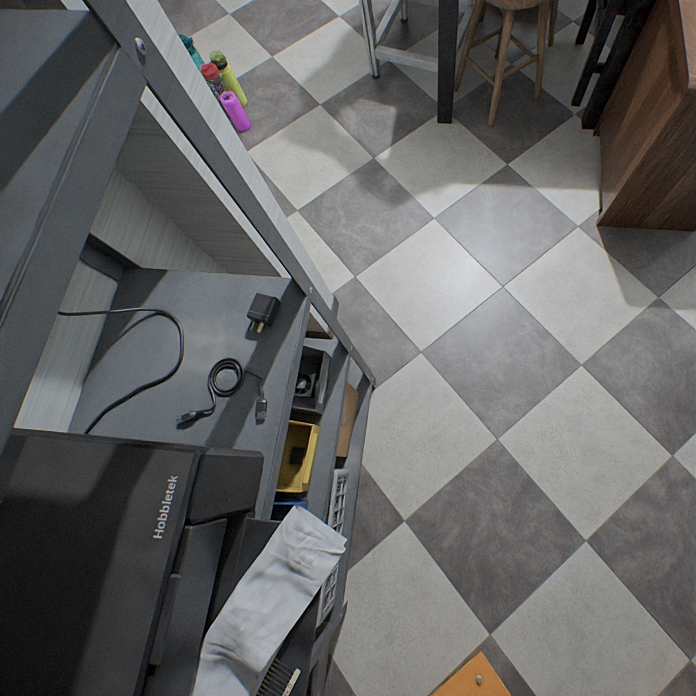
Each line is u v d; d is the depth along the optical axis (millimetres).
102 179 256
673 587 1193
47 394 563
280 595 474
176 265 808
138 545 390
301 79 1863
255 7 2023
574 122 1723
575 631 1170
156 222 744
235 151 738
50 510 403
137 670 359
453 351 1440
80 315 574
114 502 403
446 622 1190
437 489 1302
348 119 1780
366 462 1337
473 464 1321
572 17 1910
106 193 632
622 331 1436
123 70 265
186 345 626
